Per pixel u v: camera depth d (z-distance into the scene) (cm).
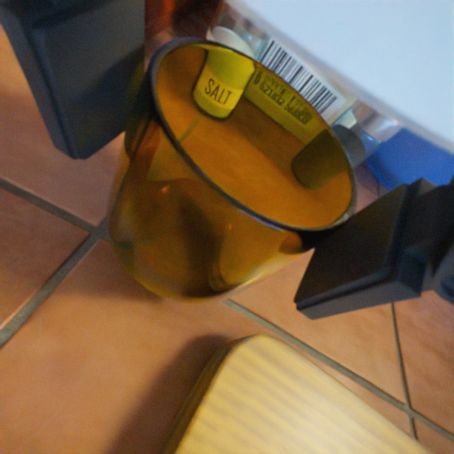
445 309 25.3
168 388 11.6
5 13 5.5
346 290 6.7
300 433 11.6
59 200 13.2
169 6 23.4
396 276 5.5
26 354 10.1
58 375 10.3
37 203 12.8
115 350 11.3
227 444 10.1
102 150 15.7
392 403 17.3
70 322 11.1
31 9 5.6
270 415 11.3
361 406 13.7
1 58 15.6
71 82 6.7
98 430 10.1
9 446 9.1
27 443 9.3
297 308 8.7
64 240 12.4
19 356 10.0
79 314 11.4
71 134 7.7
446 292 5.5
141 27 7.7
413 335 21.3
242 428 10.6
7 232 11.6
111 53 7.3
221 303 14.6
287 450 11.1
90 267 12.4
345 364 16.8
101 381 10.7
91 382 10.6
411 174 27.4
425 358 20.7
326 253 8.8
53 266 11.8
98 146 9.0
